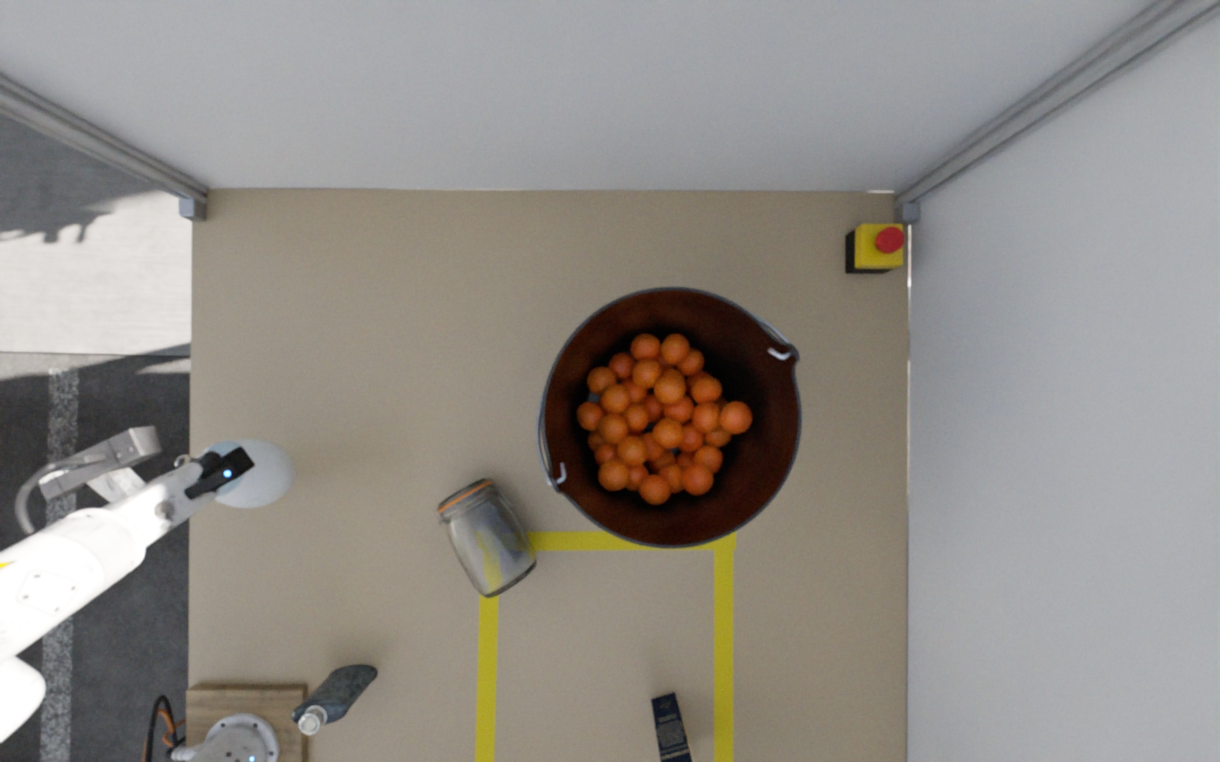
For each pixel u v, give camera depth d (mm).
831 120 612
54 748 1595
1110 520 492
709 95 564
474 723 817
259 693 799
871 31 465
